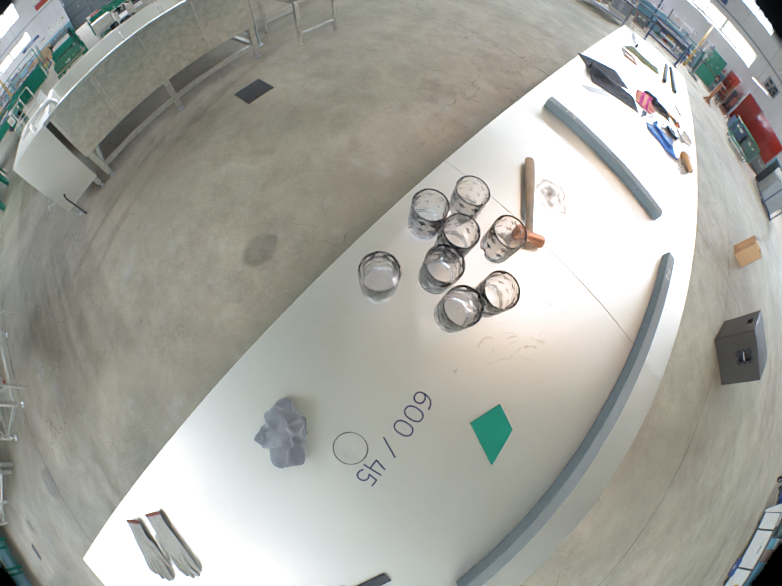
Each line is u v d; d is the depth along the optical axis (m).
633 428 0.573
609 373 0.614
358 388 0.592
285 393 0.582
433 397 0.593
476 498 0.535
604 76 0.962
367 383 0.596
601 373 0.614
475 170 0.741
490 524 0.516
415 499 0.533
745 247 1.570
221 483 0.517
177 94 1.658
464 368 0.611
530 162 0.735
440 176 0.730
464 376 0.606
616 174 0.790
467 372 0.609
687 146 0.951
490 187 0.729
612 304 0.663
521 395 0.598
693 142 0.986
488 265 0.672
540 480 0.544
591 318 0.650
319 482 0.536
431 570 0.480
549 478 0.545
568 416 0.586
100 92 1.026
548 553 0.483
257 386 0.582
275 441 0.509
